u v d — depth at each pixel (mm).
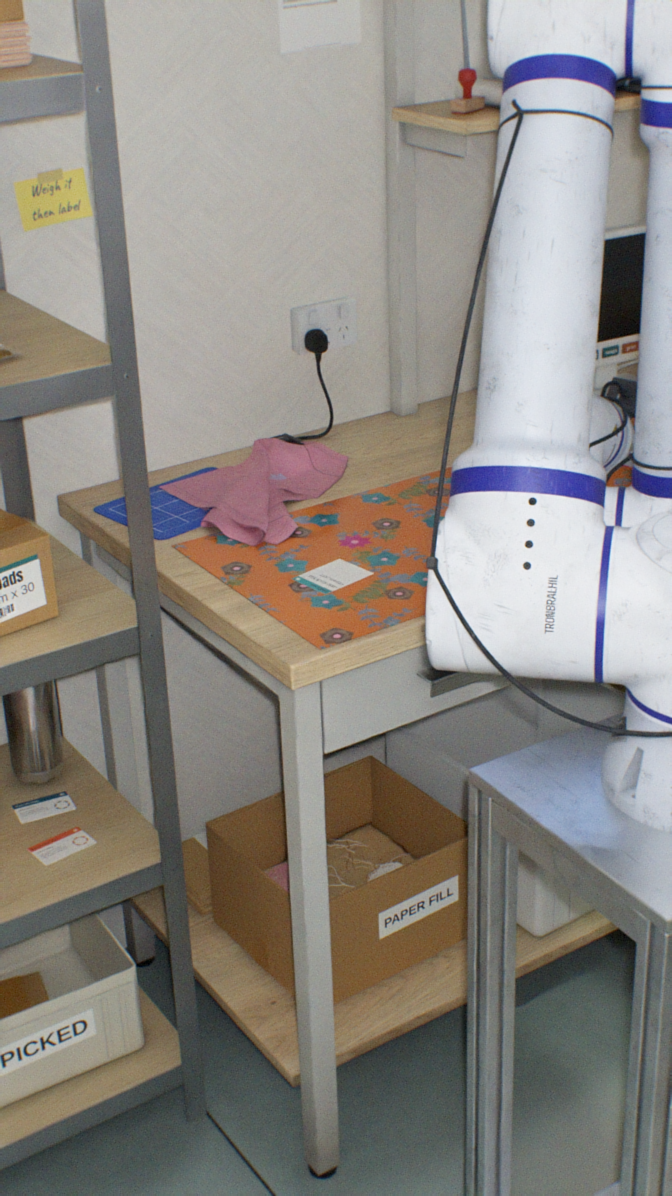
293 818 2073
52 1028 2328
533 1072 2536
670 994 1476
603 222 1593
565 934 2594
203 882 2681
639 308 2707
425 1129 2433
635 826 1568
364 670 2025
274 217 2485
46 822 2338
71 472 2446
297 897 2131
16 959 2618
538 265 1556
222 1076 2551
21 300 2188
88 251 2330
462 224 2695
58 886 2194
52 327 2061
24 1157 2299
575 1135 2412
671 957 1455
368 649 1975
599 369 2750
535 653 1524
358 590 2096
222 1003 2483
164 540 2269
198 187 2392
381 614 2030
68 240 2306
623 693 2825
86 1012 2351
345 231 2568
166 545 2253
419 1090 2508
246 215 2456
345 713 2033
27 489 2390
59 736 2422
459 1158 2377
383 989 2486
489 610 1515
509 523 1517
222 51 2334
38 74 1758
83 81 1768
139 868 2227
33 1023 2304
